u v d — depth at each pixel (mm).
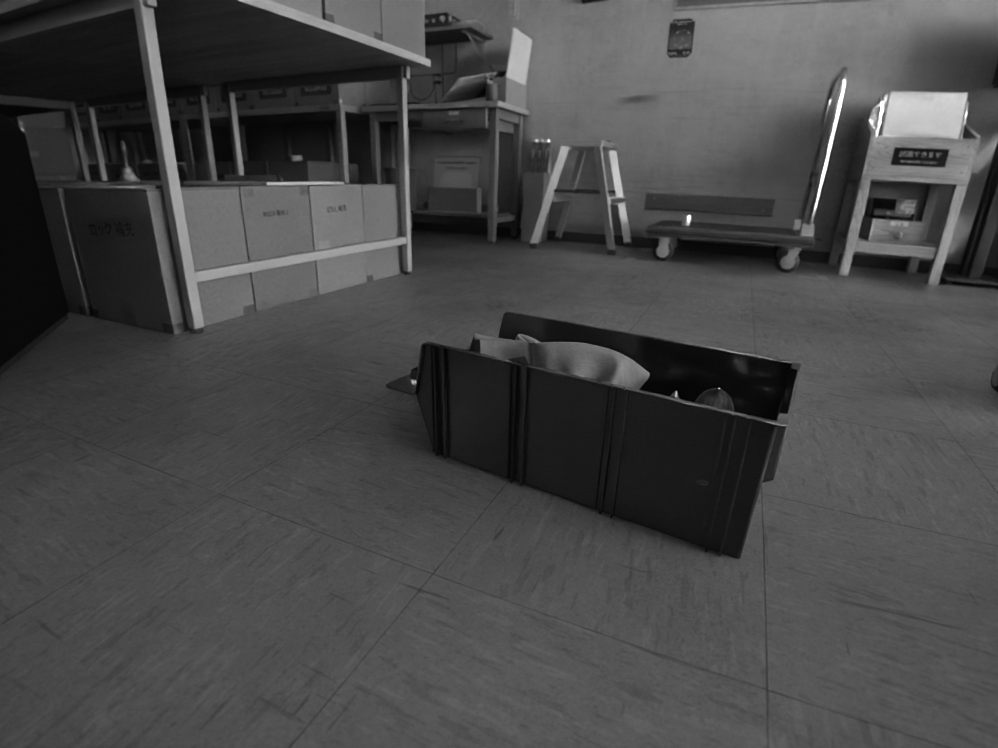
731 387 673
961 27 2156
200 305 1223
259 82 2007
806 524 591
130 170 2064
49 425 769
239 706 369
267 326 1302
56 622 429
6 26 1172
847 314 1598
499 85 2755
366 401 887
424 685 392
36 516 563
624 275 2128
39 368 993
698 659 419
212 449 719
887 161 2124
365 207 1773
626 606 472
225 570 500
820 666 412
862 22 2299
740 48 2534
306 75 1910
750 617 461
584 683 397
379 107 2961
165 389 912
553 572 512
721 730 362
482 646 428
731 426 493
